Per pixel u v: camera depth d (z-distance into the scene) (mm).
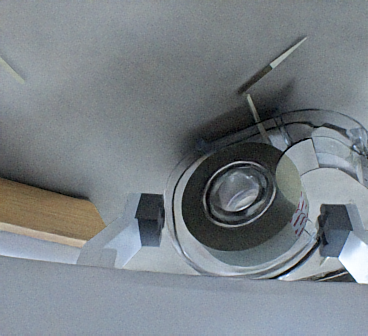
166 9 133
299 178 152
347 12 140
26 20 128
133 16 133
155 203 153
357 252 138
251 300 107
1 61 138
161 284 112
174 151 194
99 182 206
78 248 190
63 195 206
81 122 171
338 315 102
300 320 101
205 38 144
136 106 167
